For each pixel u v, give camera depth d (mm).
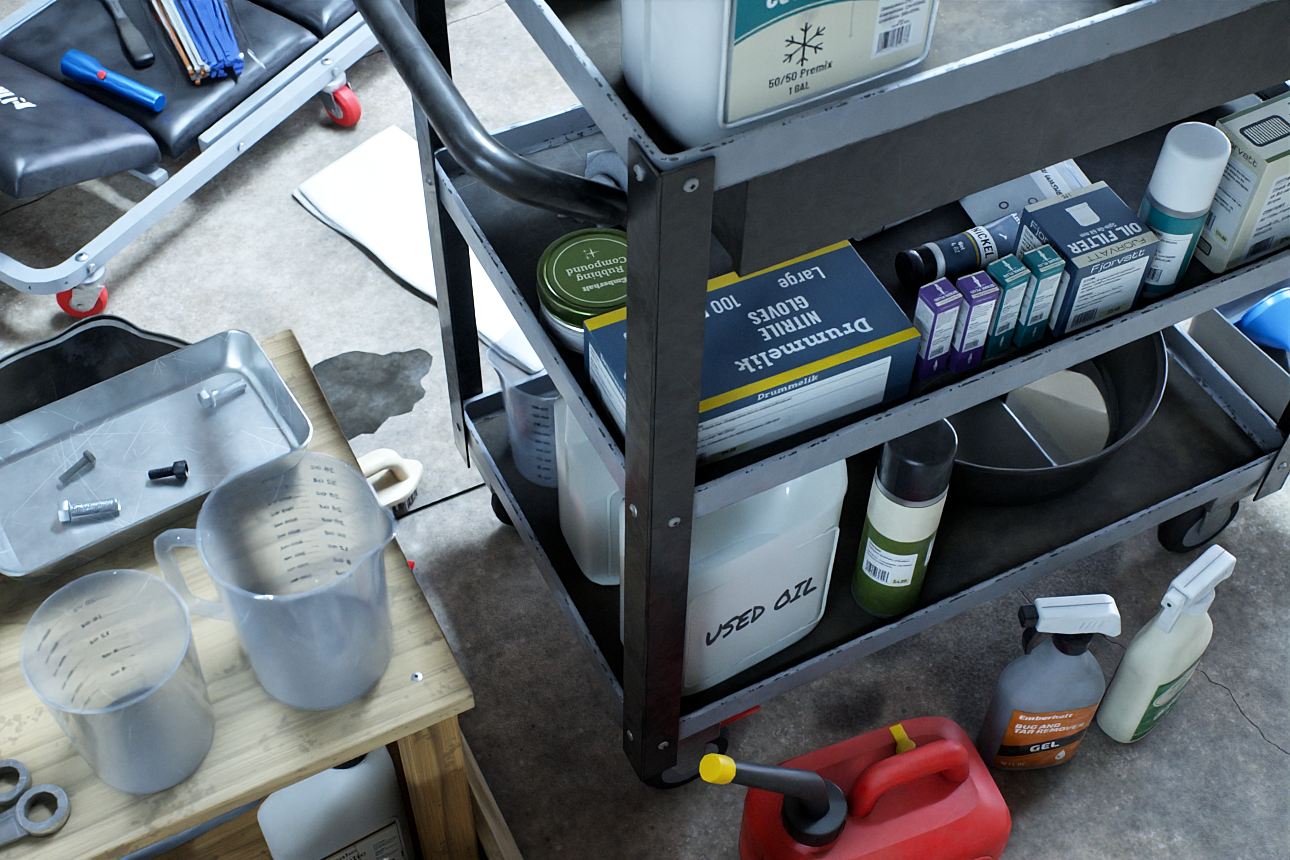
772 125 915
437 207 1405
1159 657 1521
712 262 1353
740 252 1017
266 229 2108
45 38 2156
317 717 1064
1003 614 1735
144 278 2048
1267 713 1660
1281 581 1766
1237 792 1602
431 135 1341
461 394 1603
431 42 1316
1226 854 1560
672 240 937
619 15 1029
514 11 1032
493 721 1646
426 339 1985
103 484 1169
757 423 1197
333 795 1262
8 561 1120
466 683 1082
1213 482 1604
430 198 1417
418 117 1353
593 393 1253
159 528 1140
